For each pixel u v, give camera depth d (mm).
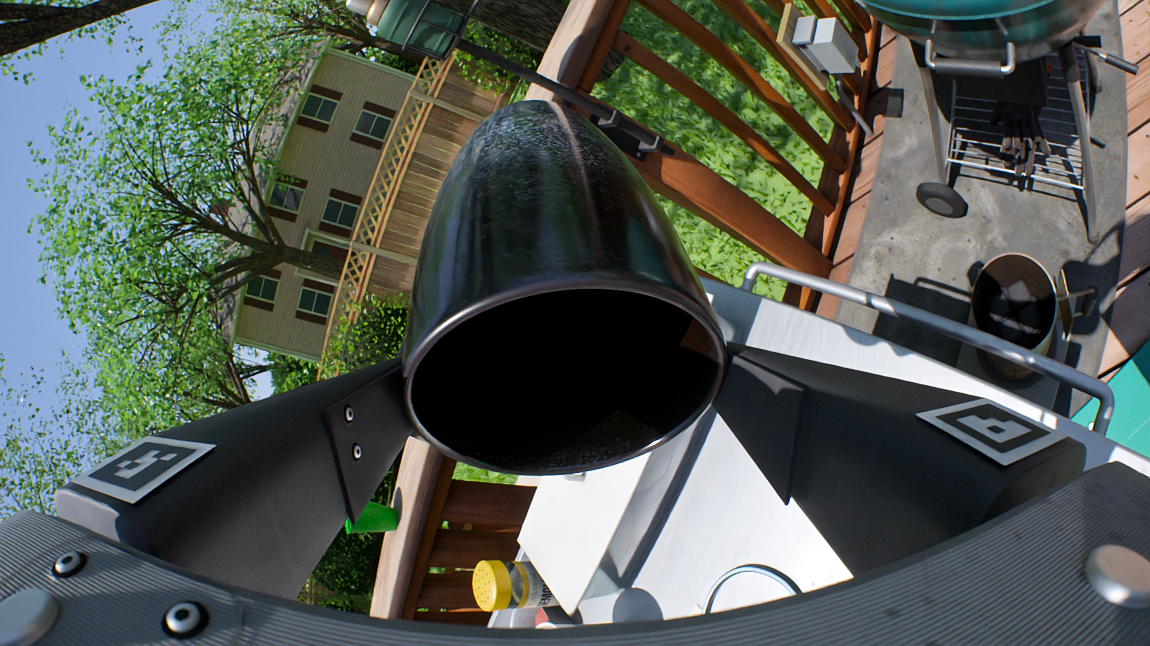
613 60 3879
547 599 529
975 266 850
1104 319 508
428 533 866
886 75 1122
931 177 982
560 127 132
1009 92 508
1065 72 324
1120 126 437
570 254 86
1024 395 658
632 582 490
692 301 91
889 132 1112
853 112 1097
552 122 136
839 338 363
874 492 50
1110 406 170
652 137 775
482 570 522
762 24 878
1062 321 542
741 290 471
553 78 715
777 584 345
